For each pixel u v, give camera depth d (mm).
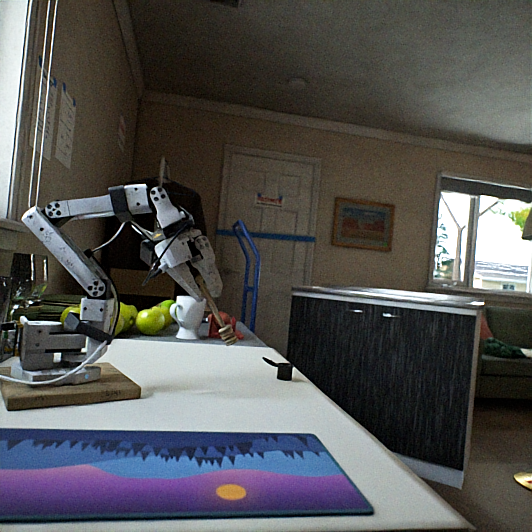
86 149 2096
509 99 3259
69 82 1723
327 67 3025
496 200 4373
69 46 1680
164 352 896
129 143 3451
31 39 1282
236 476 374
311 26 2552
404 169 4227
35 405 500
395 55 2787
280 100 3665
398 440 2183
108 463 376
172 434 454
